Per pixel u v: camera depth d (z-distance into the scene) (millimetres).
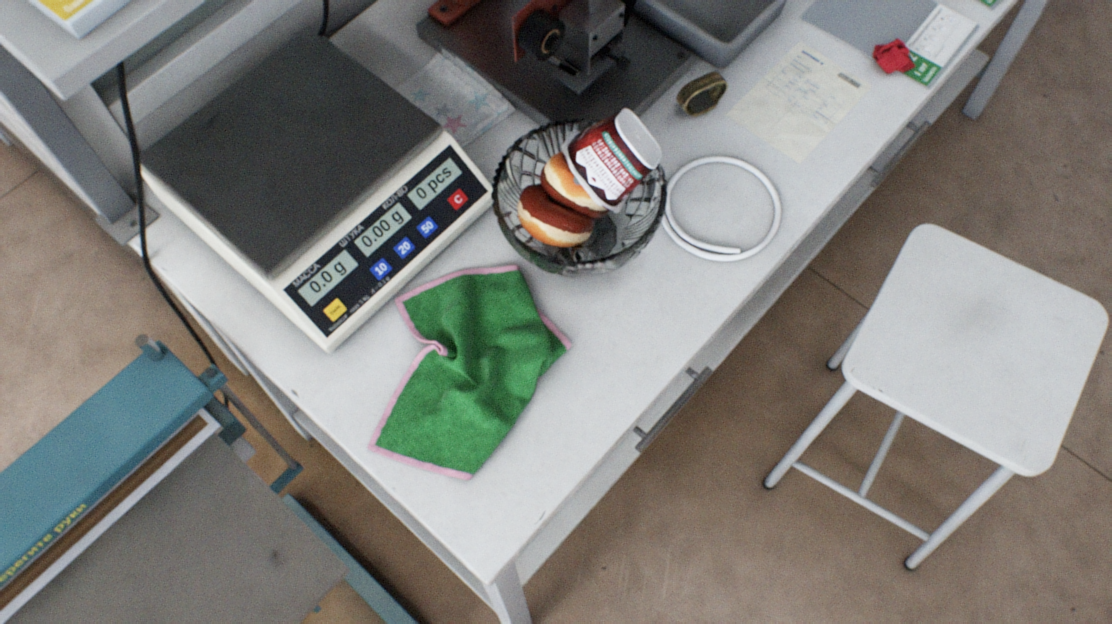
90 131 1177
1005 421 1362
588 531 1900
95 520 1095
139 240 1232
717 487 1937
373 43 1379
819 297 2131
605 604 1835
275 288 1101
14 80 1004
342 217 1131
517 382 1113
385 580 1862
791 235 1221
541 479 1079
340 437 1105
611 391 1126
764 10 1318
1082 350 1411
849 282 2148
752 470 1952
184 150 1167
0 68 983
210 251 1223
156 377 1095
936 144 2318
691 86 1271
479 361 1136
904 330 1430
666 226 1221
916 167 2288
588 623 1819
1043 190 2252
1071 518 1897
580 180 1075
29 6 679
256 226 1115
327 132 1176
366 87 1208
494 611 1832
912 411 1373
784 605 1829
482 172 1273
